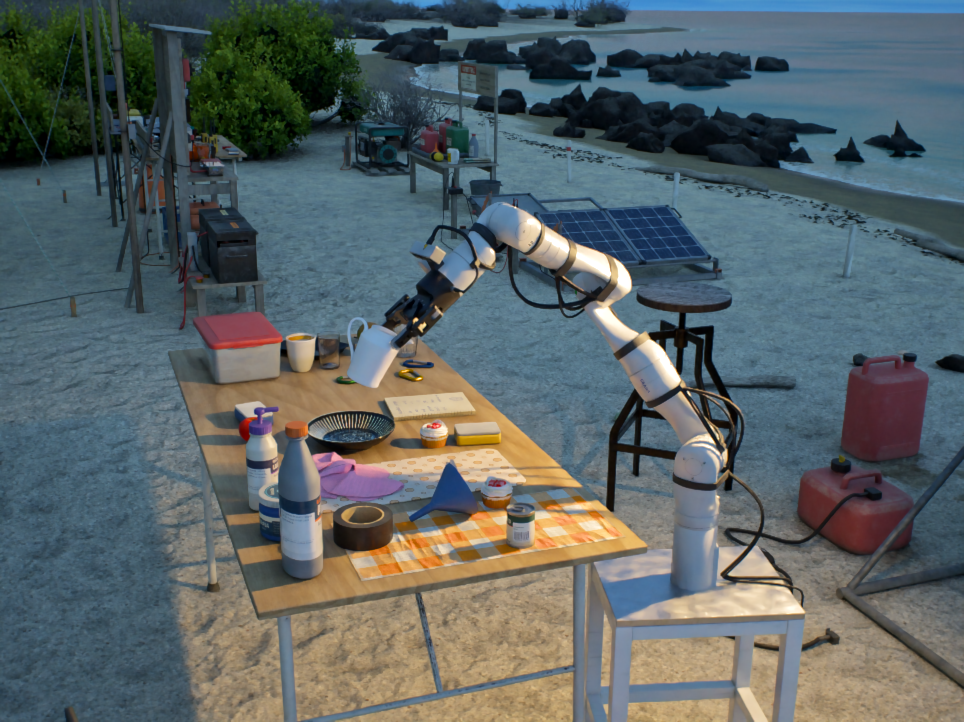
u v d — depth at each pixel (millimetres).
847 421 4571
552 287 7289
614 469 3995
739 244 8685
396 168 12605
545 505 2304
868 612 3343
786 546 3796
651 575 2434
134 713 2869
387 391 2982
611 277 2274
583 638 2320
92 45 13544
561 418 4962
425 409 2819
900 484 4302
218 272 6026
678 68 37942
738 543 3780
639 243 7557
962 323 6537
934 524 3969
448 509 2219
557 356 5846
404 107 13813
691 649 3179
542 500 2328
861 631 3279
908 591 3509
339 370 3151
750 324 6475
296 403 2886
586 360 5784
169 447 4596
